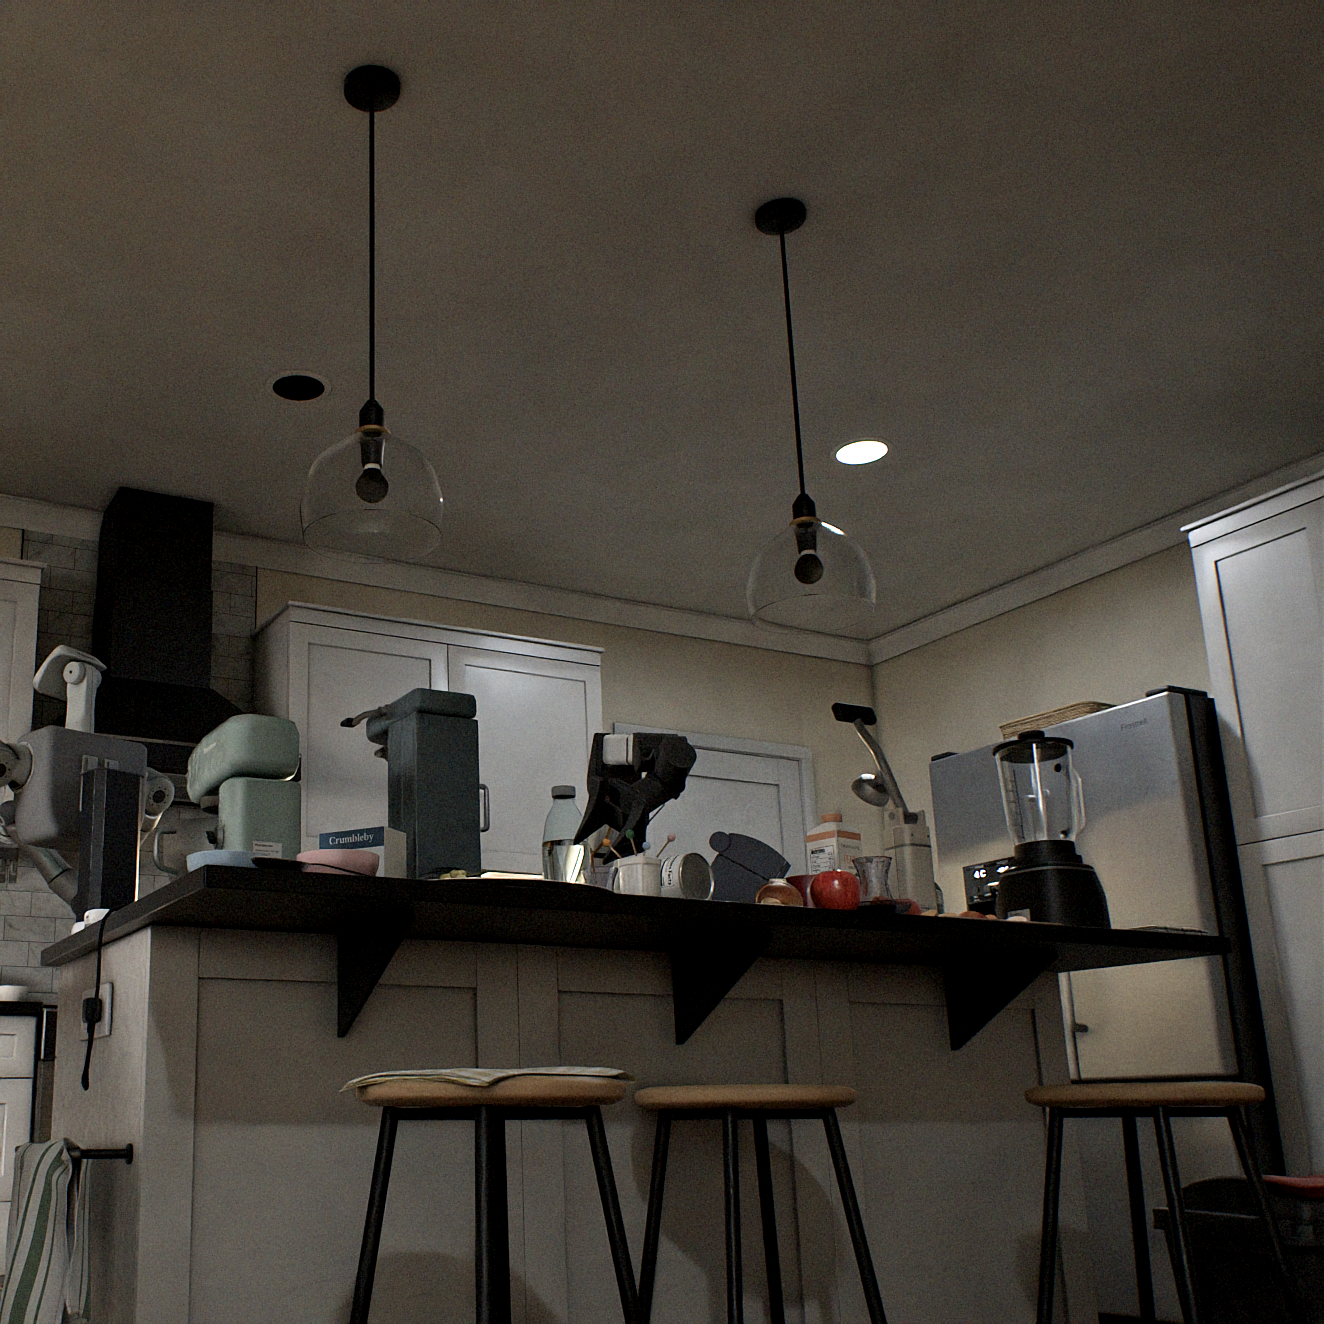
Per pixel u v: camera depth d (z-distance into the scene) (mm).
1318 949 3744
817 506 4808
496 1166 1928
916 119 2954
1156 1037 3967
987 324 3715
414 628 4887
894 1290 2548
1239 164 3098
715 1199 2436
